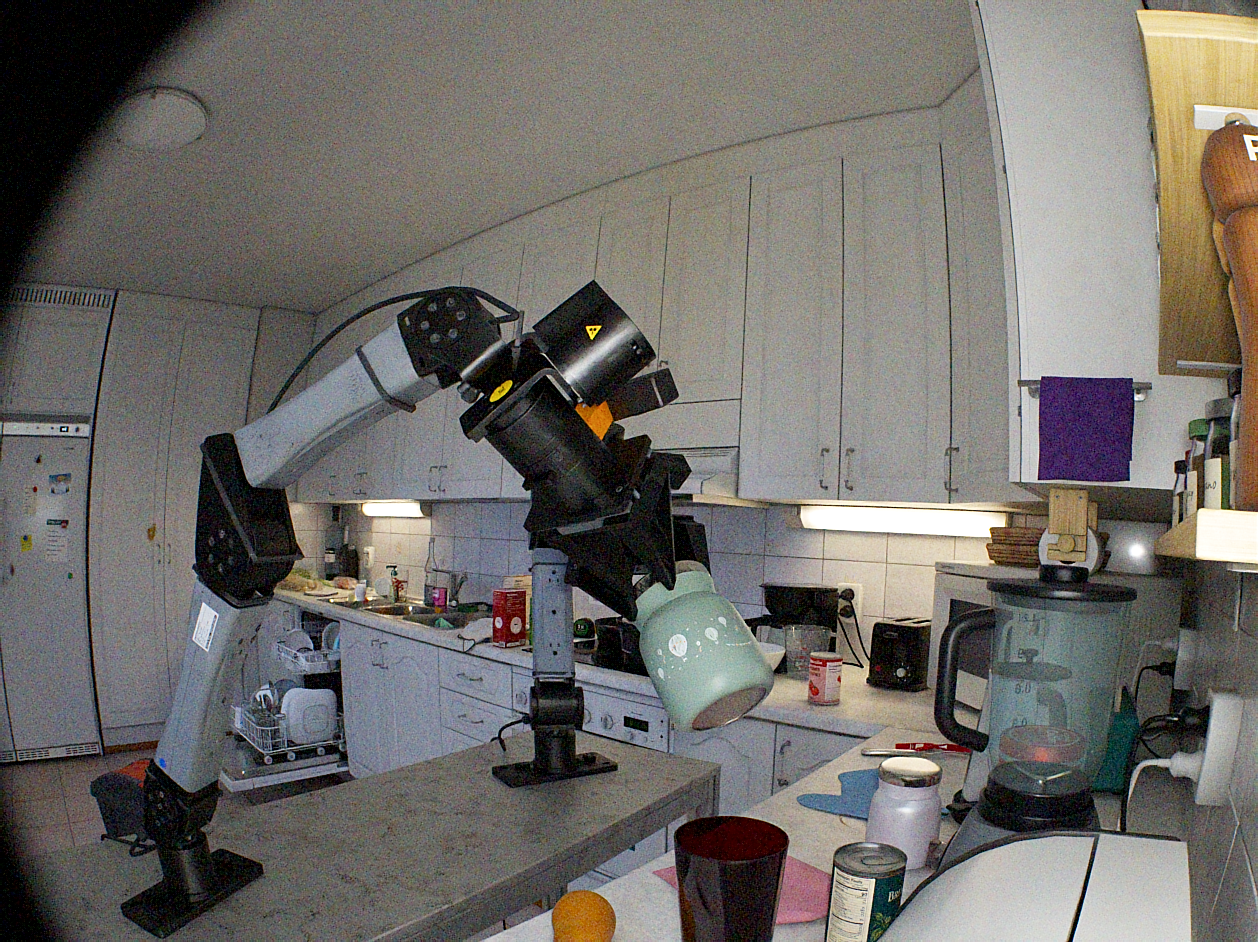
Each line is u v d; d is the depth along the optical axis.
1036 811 0.560
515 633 2.154
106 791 1.401
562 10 1.227
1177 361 0.692
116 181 1.412
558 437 0.486
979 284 1.490
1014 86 0.884
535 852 0.769
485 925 0.665
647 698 1.807
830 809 0.969
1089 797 0.576
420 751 2.400
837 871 0.586
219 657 0.463
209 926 0.453
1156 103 0.247
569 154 2.005
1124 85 0.783
